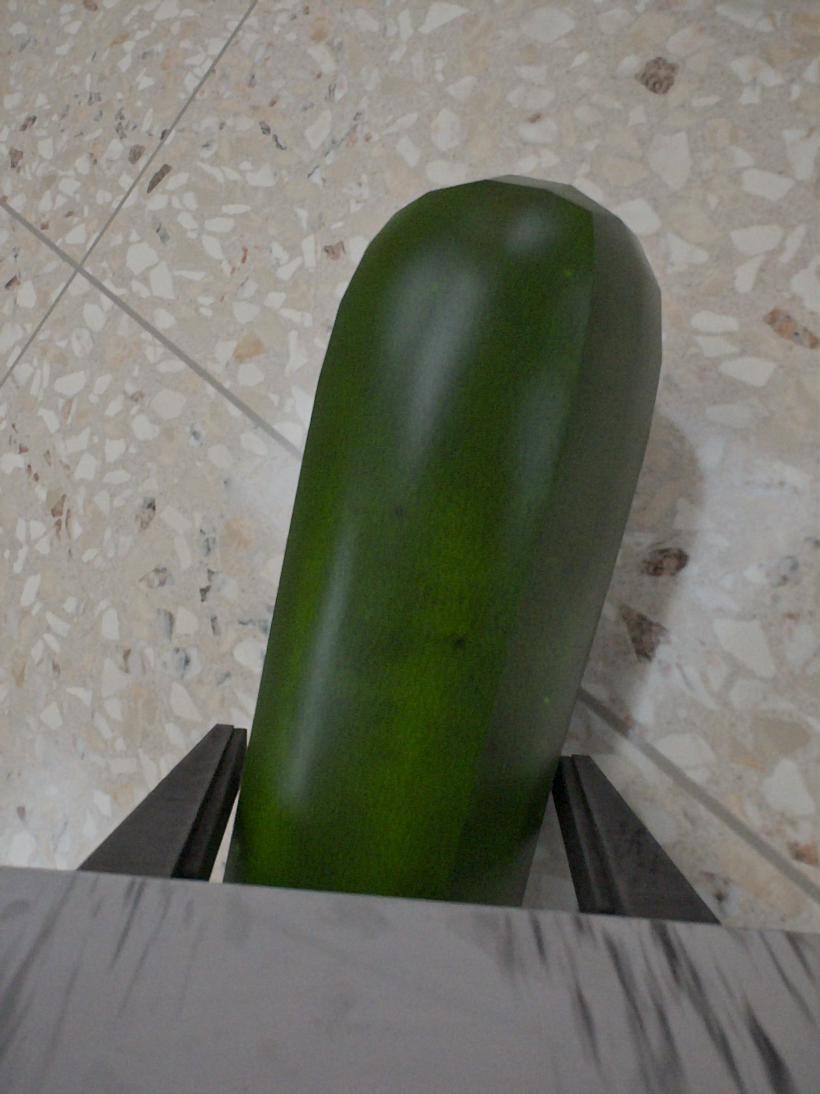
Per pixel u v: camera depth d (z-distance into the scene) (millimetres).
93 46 228
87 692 169
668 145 135
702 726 111
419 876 86
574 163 143
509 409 81
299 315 166
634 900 84
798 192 122
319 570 91
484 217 82
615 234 85
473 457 82
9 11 257
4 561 193
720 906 105
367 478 87
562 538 86
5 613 188
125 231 201
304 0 189
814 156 123
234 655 153
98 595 175
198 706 154
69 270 208
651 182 135
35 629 182
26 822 169
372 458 86
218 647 155
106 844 85
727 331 123
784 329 119
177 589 164
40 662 178
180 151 198
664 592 118
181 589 164
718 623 113
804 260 120
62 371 200
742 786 107
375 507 86
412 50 168
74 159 219
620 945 51
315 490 93
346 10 181
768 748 107
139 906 50
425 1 170
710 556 116
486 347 81
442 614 84
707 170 130
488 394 81
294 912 51
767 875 104
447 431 82
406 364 84
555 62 150
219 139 192
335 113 175
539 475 83
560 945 50
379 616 86
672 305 128
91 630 173
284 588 98
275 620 99
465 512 83
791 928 101
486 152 153
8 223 228
